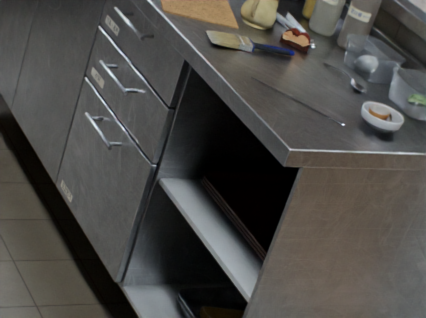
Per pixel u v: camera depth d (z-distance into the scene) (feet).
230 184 8.631
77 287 9.678
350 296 7.752
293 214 7.045
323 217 7.186
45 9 10.358
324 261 7.424
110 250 9.016
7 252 9.825
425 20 8.329
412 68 8.588
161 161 8.445
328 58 8.388
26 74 10.721
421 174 7.397
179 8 8.347
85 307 9.450
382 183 7.268
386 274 7.803
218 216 8.261
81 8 9.645
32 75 10.584
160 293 9.022
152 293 8.987
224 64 7.631
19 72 10.888
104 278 9.929
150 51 8.508
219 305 9.032
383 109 7.392
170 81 8.221
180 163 8.537
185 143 8.453
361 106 7.704
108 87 9.127
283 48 8.132
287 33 8.333
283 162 6.769
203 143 8.533
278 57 8.076
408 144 7.347
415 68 8.557
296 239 7.183
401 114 7.803
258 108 7.123
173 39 7.998
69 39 9.847
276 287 7.348
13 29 11.072
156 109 8.397
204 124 8.436
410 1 8.679
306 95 7.574
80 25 9.651
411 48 8.700
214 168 8.720
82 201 9.509
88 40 9.496
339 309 7.775
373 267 7.694
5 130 11.841
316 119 7.250
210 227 8.080
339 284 7.626
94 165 9.318
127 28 8.859
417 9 8.538
